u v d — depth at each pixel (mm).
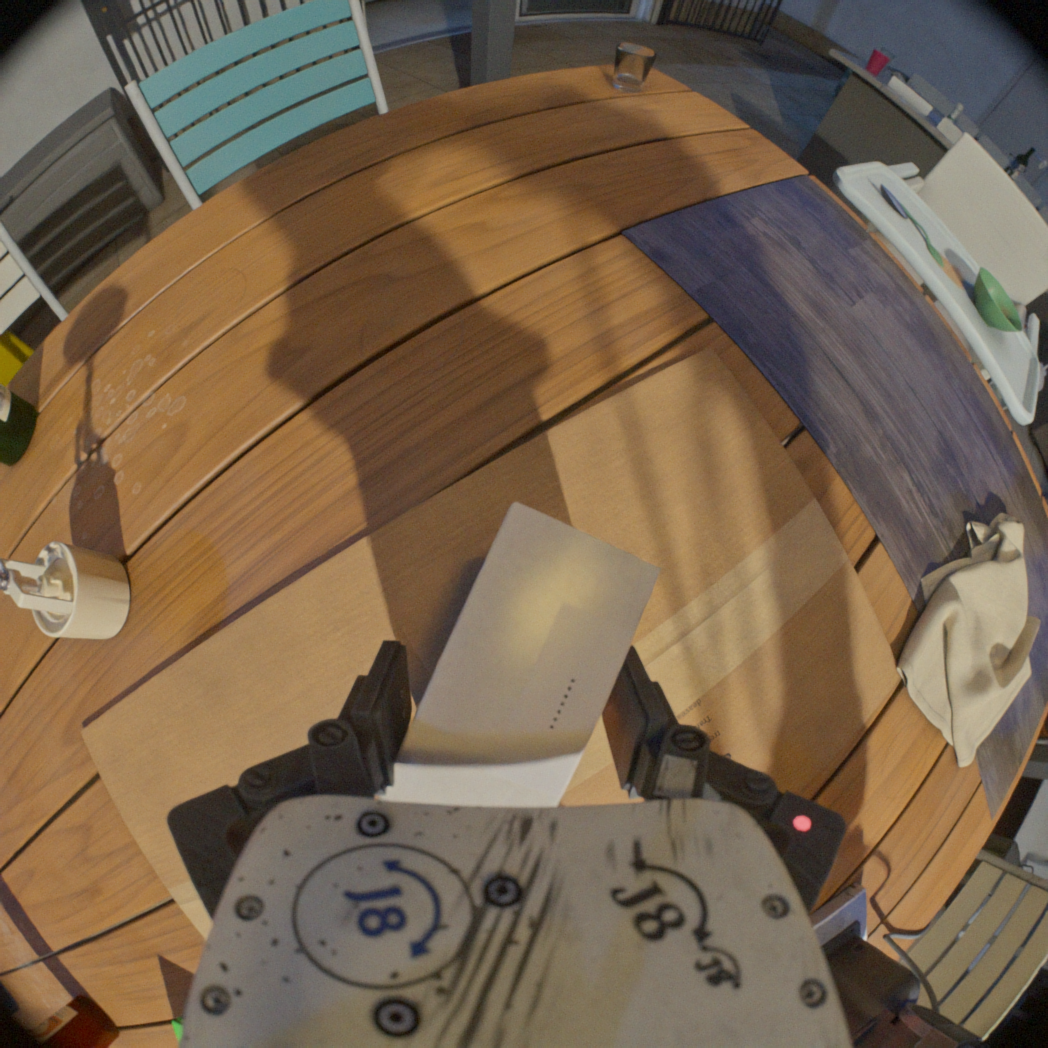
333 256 275
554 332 271
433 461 248
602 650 130
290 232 278
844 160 1242
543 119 330
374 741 106
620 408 259
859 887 200
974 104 1434
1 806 156
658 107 358
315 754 90
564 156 316
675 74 1632
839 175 373
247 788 81
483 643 128
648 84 374
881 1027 87
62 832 167
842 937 181
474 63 946
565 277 282
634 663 131
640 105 355
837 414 279
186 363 254
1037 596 274
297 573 230
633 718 114
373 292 269
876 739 234
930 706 237
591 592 133
